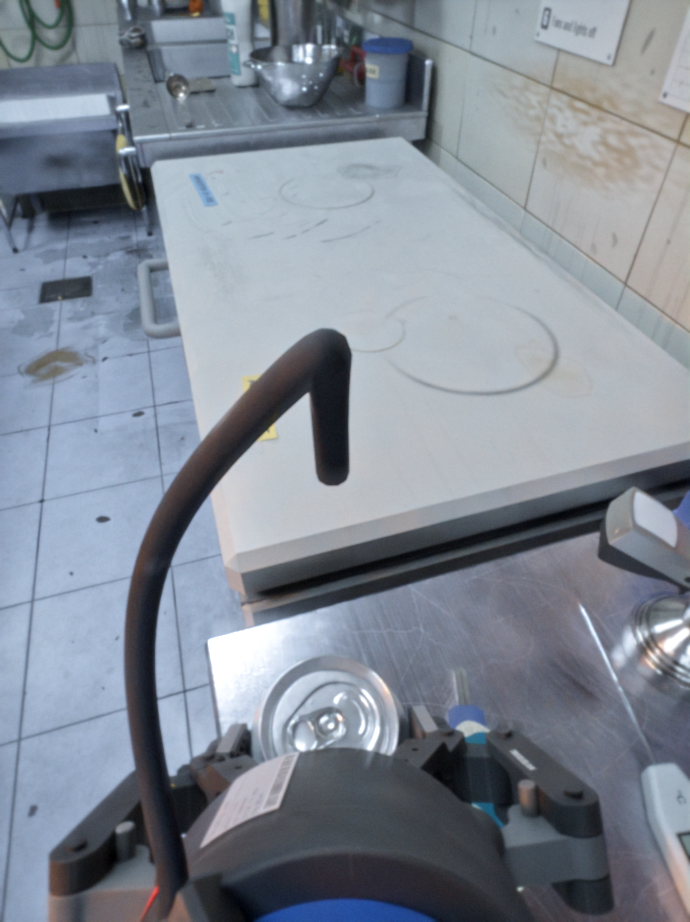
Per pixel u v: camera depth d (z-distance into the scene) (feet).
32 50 8.463
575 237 3.183
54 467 5.662
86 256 8.948
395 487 1.750
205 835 0.332
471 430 1.934
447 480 1.770
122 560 4.871
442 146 4.439
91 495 5.397
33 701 4.022
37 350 7.112
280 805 0.320
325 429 0.197
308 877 0.263
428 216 3.212
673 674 1.268
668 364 2.202
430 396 2.065
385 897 0.262
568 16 2.870
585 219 3.077
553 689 1.305
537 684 1.314
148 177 10.267
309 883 0.262
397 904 0.262
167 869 0.249
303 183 3.581
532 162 3.412
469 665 1.346
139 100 4.648
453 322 2.420
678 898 1.034
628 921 1.011
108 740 3.836
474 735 1.071
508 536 1.911
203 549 4.951
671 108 2.432
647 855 1.080
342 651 1.372
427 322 2.420
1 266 8.717
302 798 0.322
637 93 2.583
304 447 1.877
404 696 1.295
